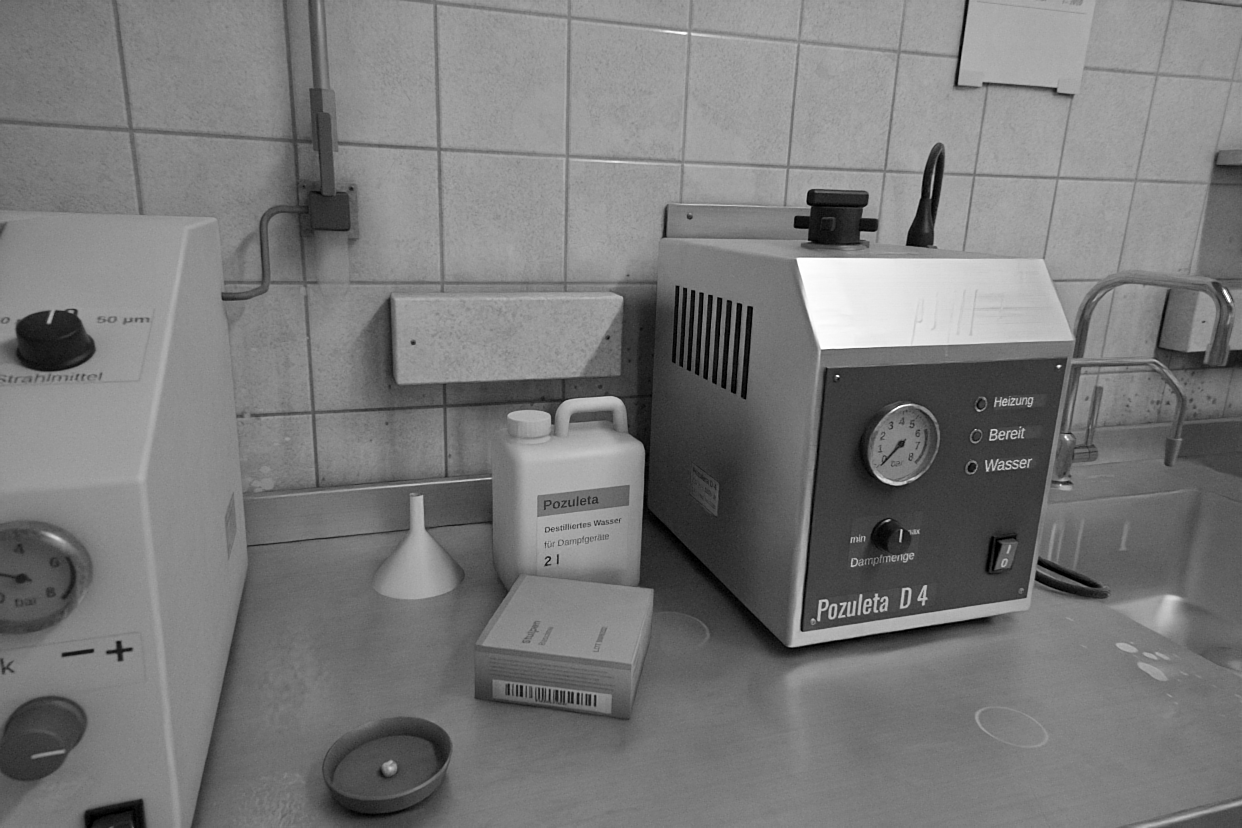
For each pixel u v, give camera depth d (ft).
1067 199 4.066
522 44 3.059
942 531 2.514
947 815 1.874
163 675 1.542
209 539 2.090
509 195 3.176
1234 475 4.395
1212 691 2.410
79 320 1.620
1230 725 2.257
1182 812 1.930
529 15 3.043
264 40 2.790
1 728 1.471
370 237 3.048
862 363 2.278
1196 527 4.175
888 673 2.420
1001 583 2.649
